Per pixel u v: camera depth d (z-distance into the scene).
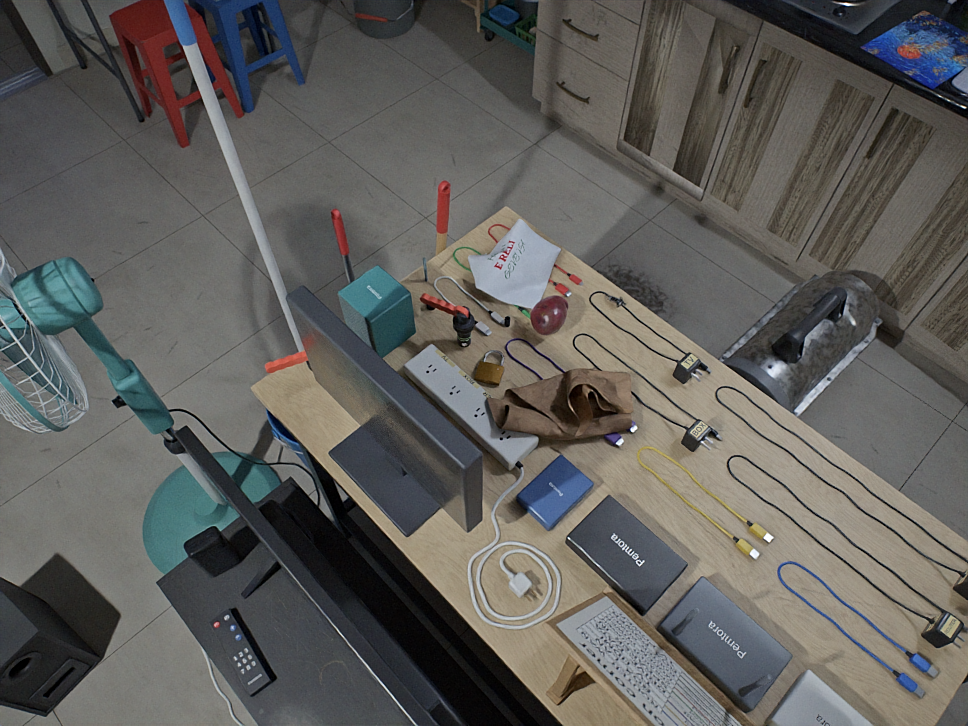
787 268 2.588
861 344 2.096
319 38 3.365
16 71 3.235
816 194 2.243
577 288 1.519
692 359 1.363
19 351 1.155
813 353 1.995
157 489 2.114
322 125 3.026
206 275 2.581
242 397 2.304
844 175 2.135
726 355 2.123
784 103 2.138
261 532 1.054
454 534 1.227
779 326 2.051
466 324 1.368
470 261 1.531
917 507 1.251
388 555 2.021
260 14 3.473
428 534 1.227
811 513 1.246
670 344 1.440
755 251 2.635
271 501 1.247
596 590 1.175
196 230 2.701
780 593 1.171
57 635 1.705
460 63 3.257
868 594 1.170
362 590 1.473
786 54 2.043
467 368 1.411
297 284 2.557
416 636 1.424
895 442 2.209
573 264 1.556
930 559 1.195
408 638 1.421
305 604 1.458
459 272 1.544
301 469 2.166
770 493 1.266
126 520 2.080
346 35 3.377
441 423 0.971
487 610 1.155
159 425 1.611
